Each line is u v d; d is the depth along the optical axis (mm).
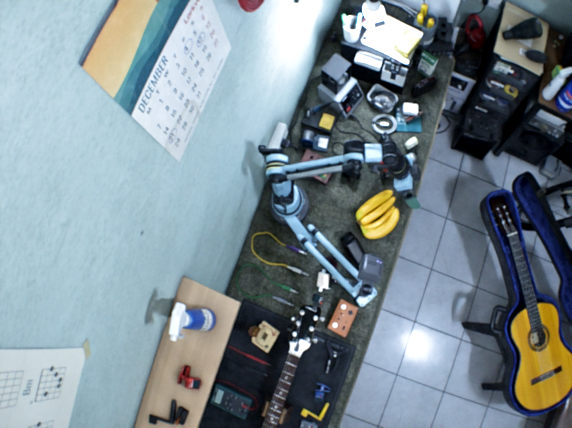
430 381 2313
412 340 2363
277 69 1386
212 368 1120
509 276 1862
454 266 2433
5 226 460
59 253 603
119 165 710
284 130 1604
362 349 1596
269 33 1196
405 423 2273
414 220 2495
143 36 638
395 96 1737
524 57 1815
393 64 1548
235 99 1135
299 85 1723
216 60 938
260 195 1714
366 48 1580
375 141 1752
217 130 1092
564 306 1803
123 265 830
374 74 1716
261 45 1172
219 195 1266
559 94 1769
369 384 2326
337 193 1717
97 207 680
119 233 780
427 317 2384
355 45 1584
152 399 1107
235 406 1538
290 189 1439
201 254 1272
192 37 795
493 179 2523
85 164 610
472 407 2269
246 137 1328
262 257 1680
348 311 1583
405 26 1590
